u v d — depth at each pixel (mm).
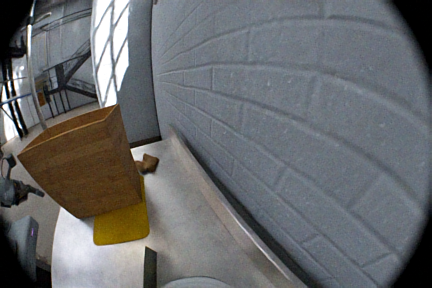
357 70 63
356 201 85
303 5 73
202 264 216
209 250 250
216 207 325
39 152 100
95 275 111
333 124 109
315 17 72
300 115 149
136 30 1174
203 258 230
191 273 193
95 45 937
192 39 346
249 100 228
